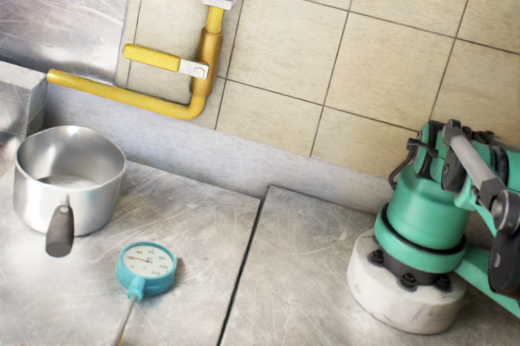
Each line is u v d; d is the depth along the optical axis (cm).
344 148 104.1
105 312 76.9
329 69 101.3
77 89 106.4
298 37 101.0
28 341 71.2
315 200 106.2
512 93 96.9
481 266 83.6
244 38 102.7
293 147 105.8
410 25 97.2
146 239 89.8
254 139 106.7
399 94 100.2
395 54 98.8
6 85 102.7
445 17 96.0
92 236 88.3
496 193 44.6
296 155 106.3
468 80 97.7
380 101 101.1
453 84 98.2
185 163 110.5
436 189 81.9
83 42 108.1
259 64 103.3
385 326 83.7
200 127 108.3
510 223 42.1
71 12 107.1
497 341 85.1
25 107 103.1
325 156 105.1
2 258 81.5
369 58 99.7
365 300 85.4
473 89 97.9
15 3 108.6
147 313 78.0
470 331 85.8
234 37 102.9
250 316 80.7
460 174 62.1
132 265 82.2
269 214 100.4
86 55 108.6
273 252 92.5
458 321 87.1
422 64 98.4
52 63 110.2
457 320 87.2
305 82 102.6
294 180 107.5
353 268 88.2
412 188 82.8
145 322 76.7
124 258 82.4
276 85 103.6
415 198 82.1
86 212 86.5
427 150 81.8
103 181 97.7
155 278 80.1
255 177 108.7
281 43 101.7
